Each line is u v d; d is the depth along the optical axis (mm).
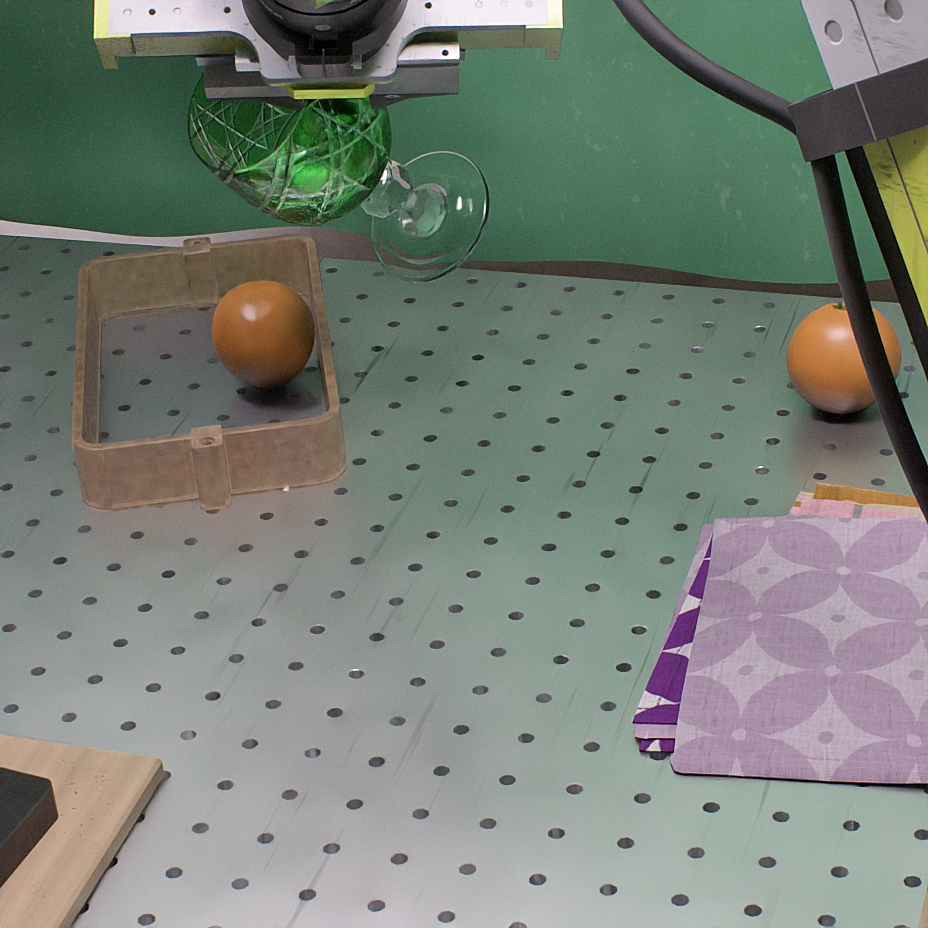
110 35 942
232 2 946
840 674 898
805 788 866
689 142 1178
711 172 1182
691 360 1141
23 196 1316
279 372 1117
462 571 1002
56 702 943
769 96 634
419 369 1152
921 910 806
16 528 1055
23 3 1248
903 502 1010
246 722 924
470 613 976
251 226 1296
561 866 840
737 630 928
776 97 634
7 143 1300
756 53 1141
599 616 968
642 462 1066
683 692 906
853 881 822
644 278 1483
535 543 1016
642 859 840
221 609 991
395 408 1128
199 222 1292
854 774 867
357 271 1245
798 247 1189
